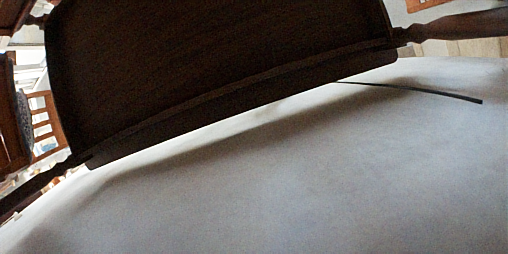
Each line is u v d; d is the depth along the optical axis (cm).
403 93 31.2
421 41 25.4
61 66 43.5
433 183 9.9
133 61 44.4
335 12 40.6
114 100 47.5
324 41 42.9
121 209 25.9
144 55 44.1
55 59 39.9
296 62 37.6
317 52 43.8
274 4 40.6
